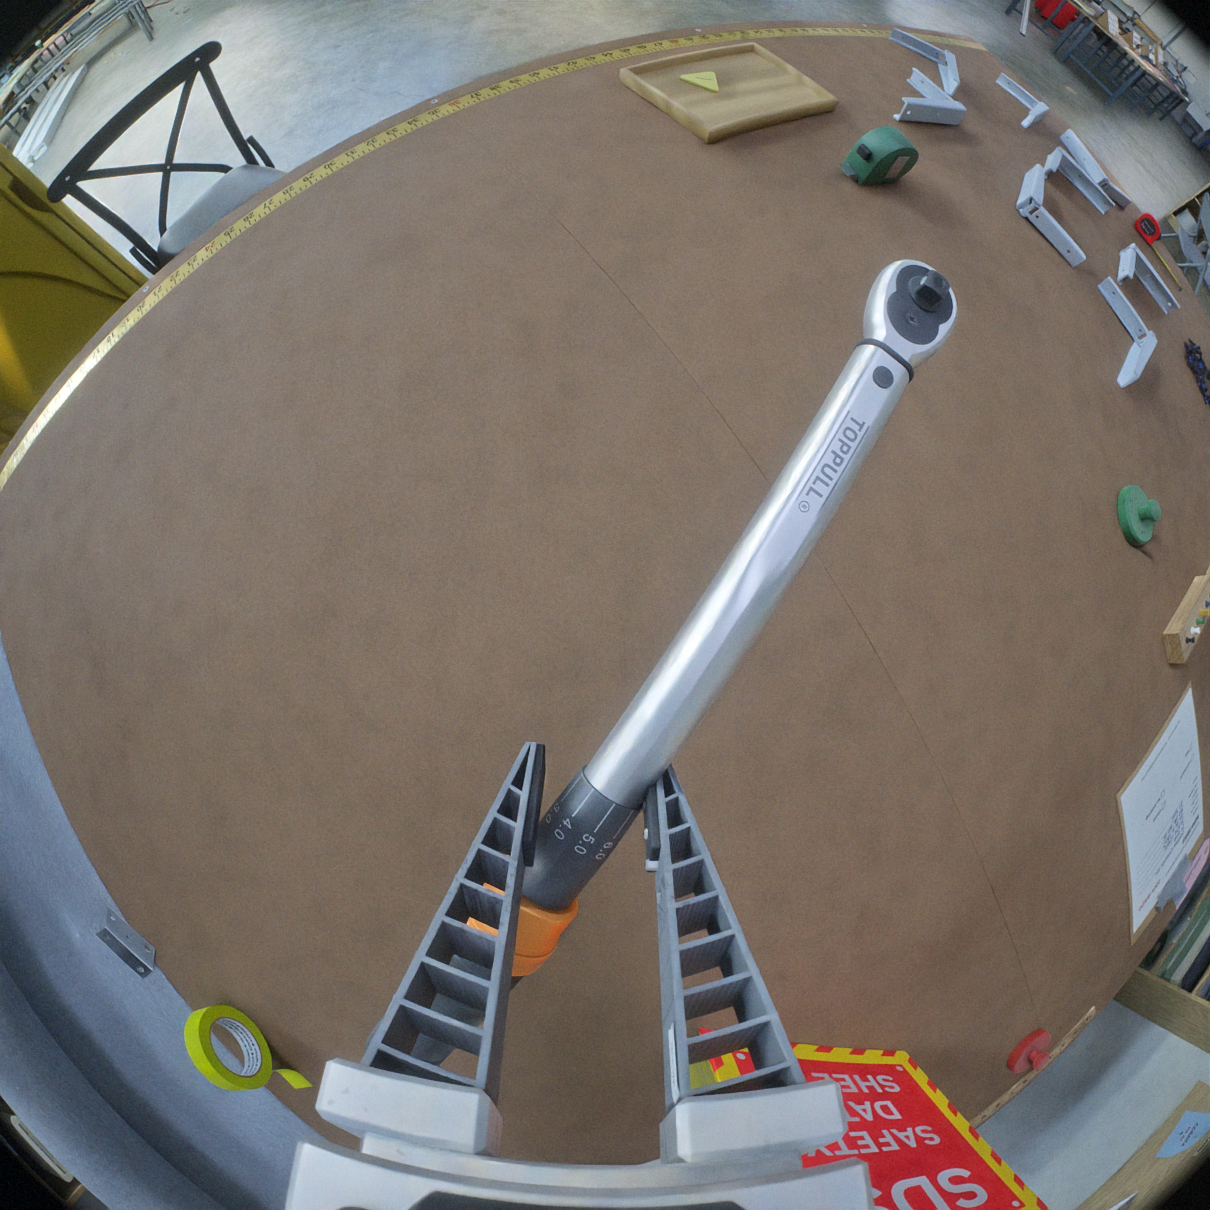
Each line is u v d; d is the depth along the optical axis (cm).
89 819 35.8
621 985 38.9
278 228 40.6
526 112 43.0
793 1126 5.3
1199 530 46.9
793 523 12.2
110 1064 31.2
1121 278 47.3
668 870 10.5
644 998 39.0
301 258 40.6
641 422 41.6
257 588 38.9
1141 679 44.3
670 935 9.1
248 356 39.8
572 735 39.9
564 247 42.1
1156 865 43.2
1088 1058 101.9
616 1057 38.4
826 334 43.2
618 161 43.2
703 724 40.6
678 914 9.8
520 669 40.0
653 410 41.7
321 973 37.1
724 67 44.5
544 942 12.9
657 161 43.4
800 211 44.1
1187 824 44.0
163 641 37.9
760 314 42.9
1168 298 47.1
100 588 37.5
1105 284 46.4
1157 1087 57.5
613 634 40.5
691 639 12.6
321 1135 35.1
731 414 42.1
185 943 36.0
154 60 131.5
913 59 49.1
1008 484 43.8
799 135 45.1
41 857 34.4
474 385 40.9
